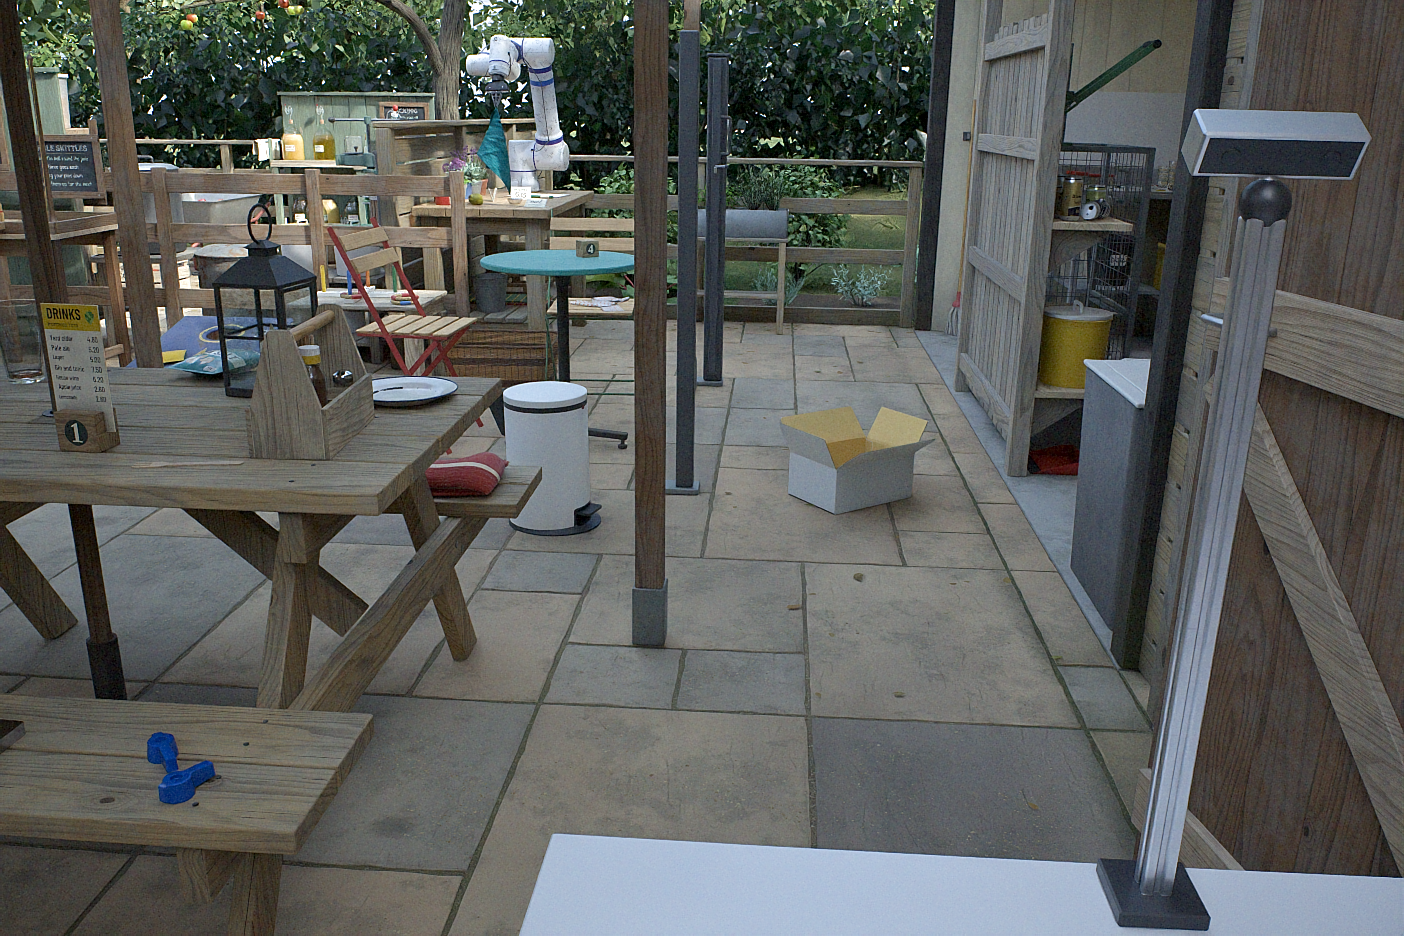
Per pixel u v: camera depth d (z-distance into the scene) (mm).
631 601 3039
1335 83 1342
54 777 1422
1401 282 1248
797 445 3789
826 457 3673
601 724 2425
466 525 2509
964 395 5337
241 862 1599
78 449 1746
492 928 1812
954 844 2040
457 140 6587
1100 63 6405
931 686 2609
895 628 2903
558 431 3417
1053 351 4079
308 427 1711
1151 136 6501
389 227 5397
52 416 1937
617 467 4181
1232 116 613
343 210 9277
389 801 2143
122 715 1572
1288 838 1470
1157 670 2399
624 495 3877
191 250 6035
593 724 2424
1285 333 1421
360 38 11199
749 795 2182
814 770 2276
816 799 2175
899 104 11198
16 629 2811
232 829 1332
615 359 5994
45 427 1879
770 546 3442
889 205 6846
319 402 1705
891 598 3085
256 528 1995
